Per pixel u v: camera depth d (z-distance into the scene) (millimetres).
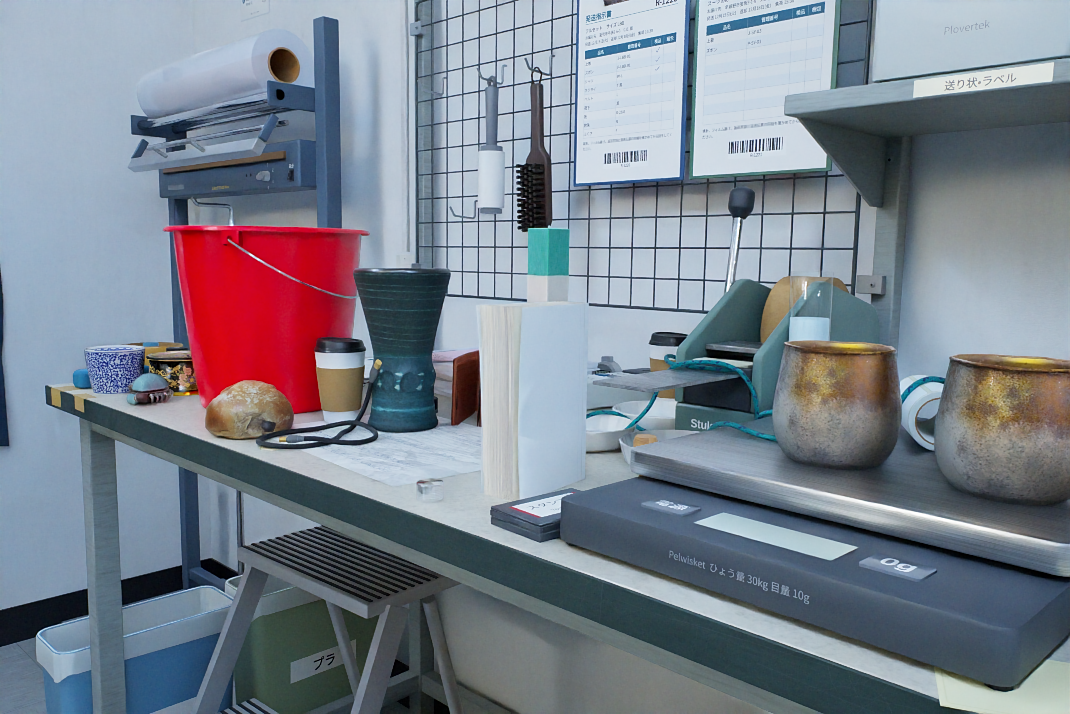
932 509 562
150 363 1347
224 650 1550
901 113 968
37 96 2376
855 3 1234
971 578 511
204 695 1532
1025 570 525
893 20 904
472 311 1858
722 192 1408
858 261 1259
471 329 1865
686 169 1452
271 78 1922
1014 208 1113
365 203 2100
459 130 1842
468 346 1876
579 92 1501
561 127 1640
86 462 1434
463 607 1958
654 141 1399
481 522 726
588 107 1490
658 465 704
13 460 2419
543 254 1140
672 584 595
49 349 2455
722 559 561
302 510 969
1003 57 837
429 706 2001
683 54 1349
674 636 560
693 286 1461
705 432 797
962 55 862
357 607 1321
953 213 1164
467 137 1826
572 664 1731
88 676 1531
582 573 614
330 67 1907
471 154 1821
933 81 874
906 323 1219
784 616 545
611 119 1457
